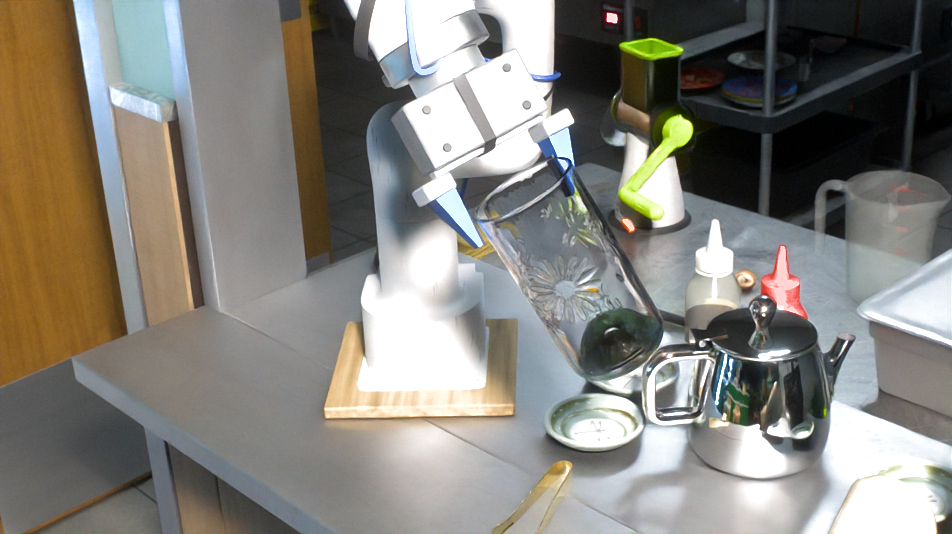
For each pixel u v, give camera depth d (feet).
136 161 5.269
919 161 15.077
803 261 6.159
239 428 4.484
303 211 10.315
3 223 8.565
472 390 4.555
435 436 4.387
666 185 6.479
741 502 3.981
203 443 4.410
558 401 4.401
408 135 3.138
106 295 9.259
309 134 10.157
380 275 4.594
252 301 5.351
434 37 3.044
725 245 6.356
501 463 4.227
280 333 5.091
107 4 5.137
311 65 9.996
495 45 20.004
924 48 16.170
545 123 3.166
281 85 5.173
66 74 8.604
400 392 4.563
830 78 12.291
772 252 6.262
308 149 10.188
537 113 3.153
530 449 4.292
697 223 6.603
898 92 16.033
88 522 9.494
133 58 5.164
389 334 4.518
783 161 13.594
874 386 5.130
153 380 4.805
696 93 12.062
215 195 5.105
